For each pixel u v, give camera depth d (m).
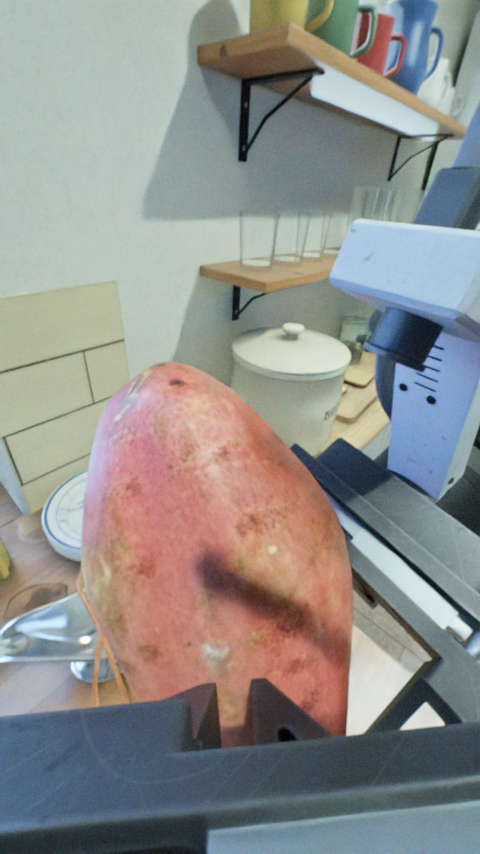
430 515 0.139
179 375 0.115
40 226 0.459
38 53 0.391
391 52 0.714
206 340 0.775
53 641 0.406
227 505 0.097
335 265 0.088
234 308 0.796
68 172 0.457
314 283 1.008
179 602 0.098
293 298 0.960
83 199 0.483
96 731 0.051
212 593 0.095
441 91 0.852
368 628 1.343
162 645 0.102
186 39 0.497
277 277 0.619
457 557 0.128
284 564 0.098
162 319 0.664
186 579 0.098
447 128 0.868
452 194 0.082
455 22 1.001
